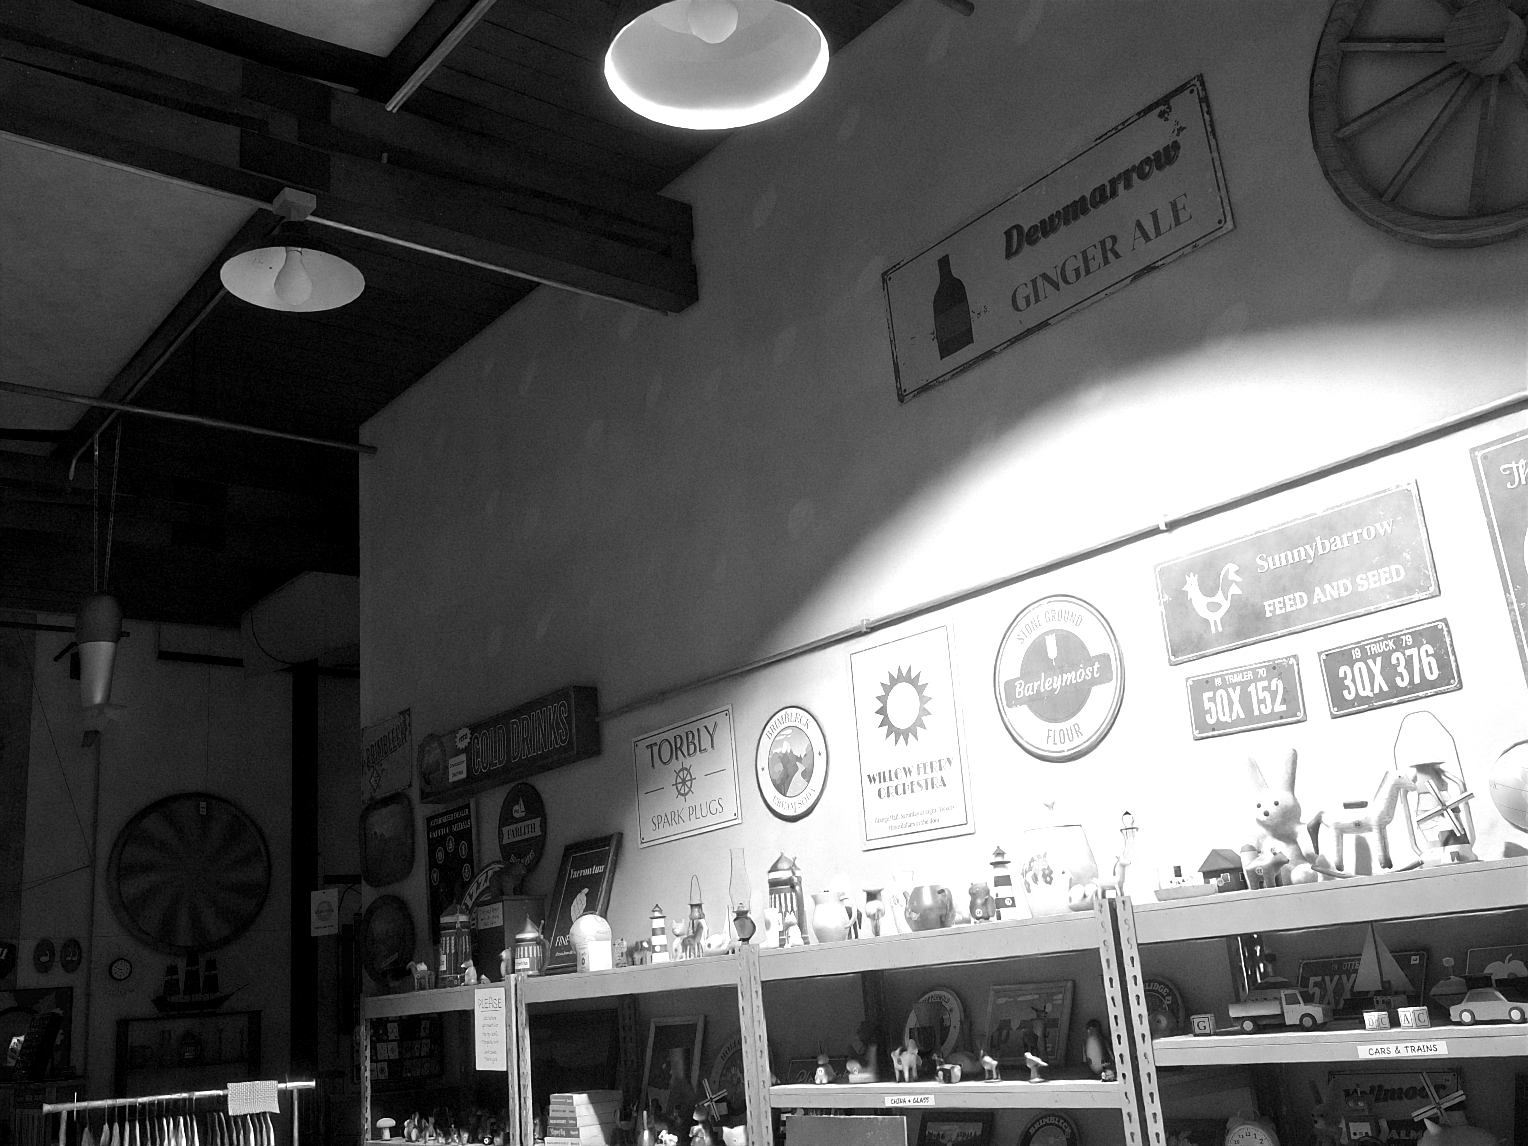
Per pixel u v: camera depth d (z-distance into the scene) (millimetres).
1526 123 3101
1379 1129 2827
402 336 6728
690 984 4167
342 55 4747
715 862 4945
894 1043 4212
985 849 4033
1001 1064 3781
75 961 9901
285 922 10887
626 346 5753
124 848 10231
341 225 4668
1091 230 3987
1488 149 3114
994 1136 3891
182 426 7491
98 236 5587
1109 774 3742
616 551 5638
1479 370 3120
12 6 4035
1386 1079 3085
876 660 4449
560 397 6103
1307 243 3477
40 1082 5578
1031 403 4092
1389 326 3291
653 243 5398
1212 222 3685
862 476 4600
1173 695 3621
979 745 4094
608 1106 4699
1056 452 4001
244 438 7709
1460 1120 2765
